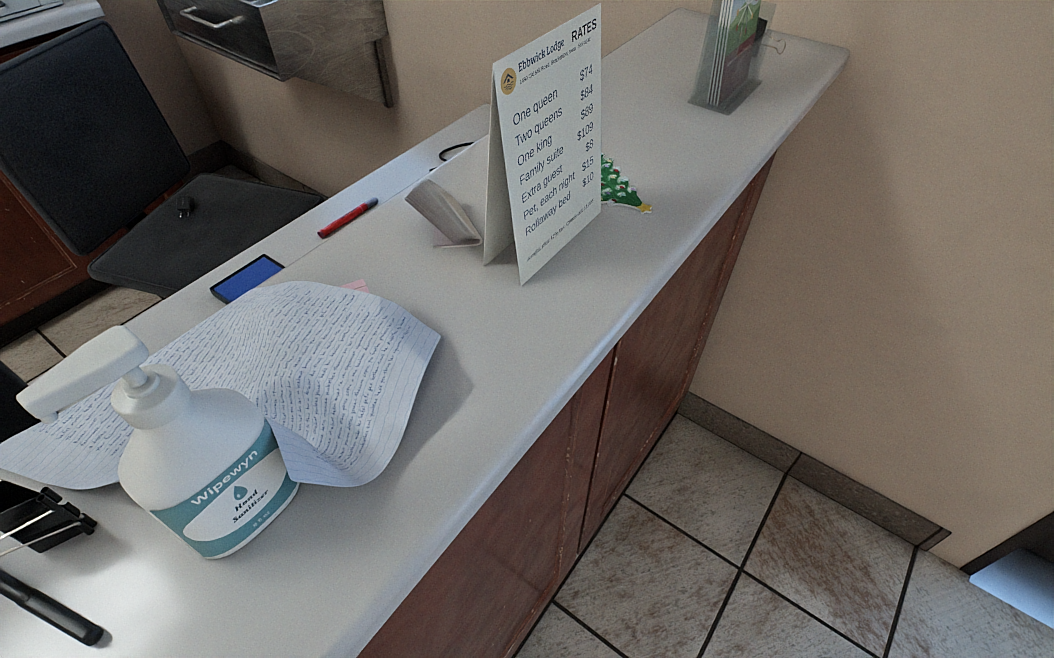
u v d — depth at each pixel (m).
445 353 0.472
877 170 0.957
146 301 1.995
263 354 0.428
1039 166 0.823
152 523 0.376
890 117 0.898
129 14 2.022
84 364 0.250
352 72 1.474
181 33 1.459
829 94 0.931
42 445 0.413
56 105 1.316
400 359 0.419
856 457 1.377
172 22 1.458
